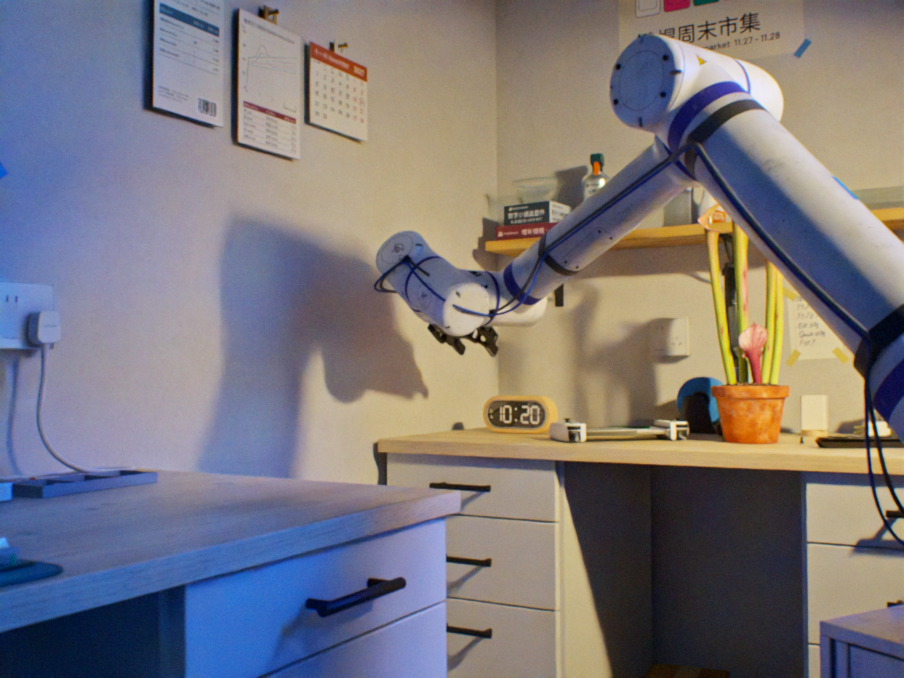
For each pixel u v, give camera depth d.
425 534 1.032
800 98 2.039
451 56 2.222
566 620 1.722
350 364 1.850
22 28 1.235
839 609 1.466
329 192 1.804
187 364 1.479
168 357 1.445
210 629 0.750
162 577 0.691
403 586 0.931
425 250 1.691
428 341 2.104
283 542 0.809
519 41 2.387
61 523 0.850
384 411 1.948
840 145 1.995
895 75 1.944
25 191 1.236
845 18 1.996
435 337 1.923
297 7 1.732
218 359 1.538
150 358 1.414
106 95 1.353
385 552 0.965
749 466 1.529
